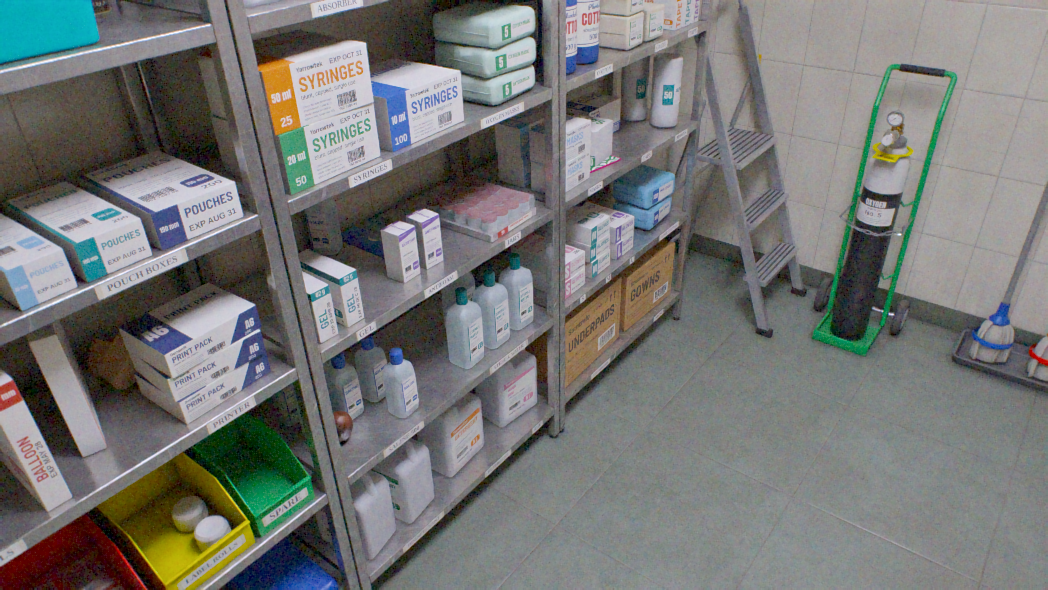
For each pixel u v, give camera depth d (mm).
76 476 1313
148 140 1541
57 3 1028
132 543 1492
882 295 3276
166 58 1562
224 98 1265
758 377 2922
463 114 1766
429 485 2186
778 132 3242
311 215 1911
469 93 1867
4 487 1295
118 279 1196
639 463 2548
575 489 2457
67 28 1050
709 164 3323
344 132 1496
